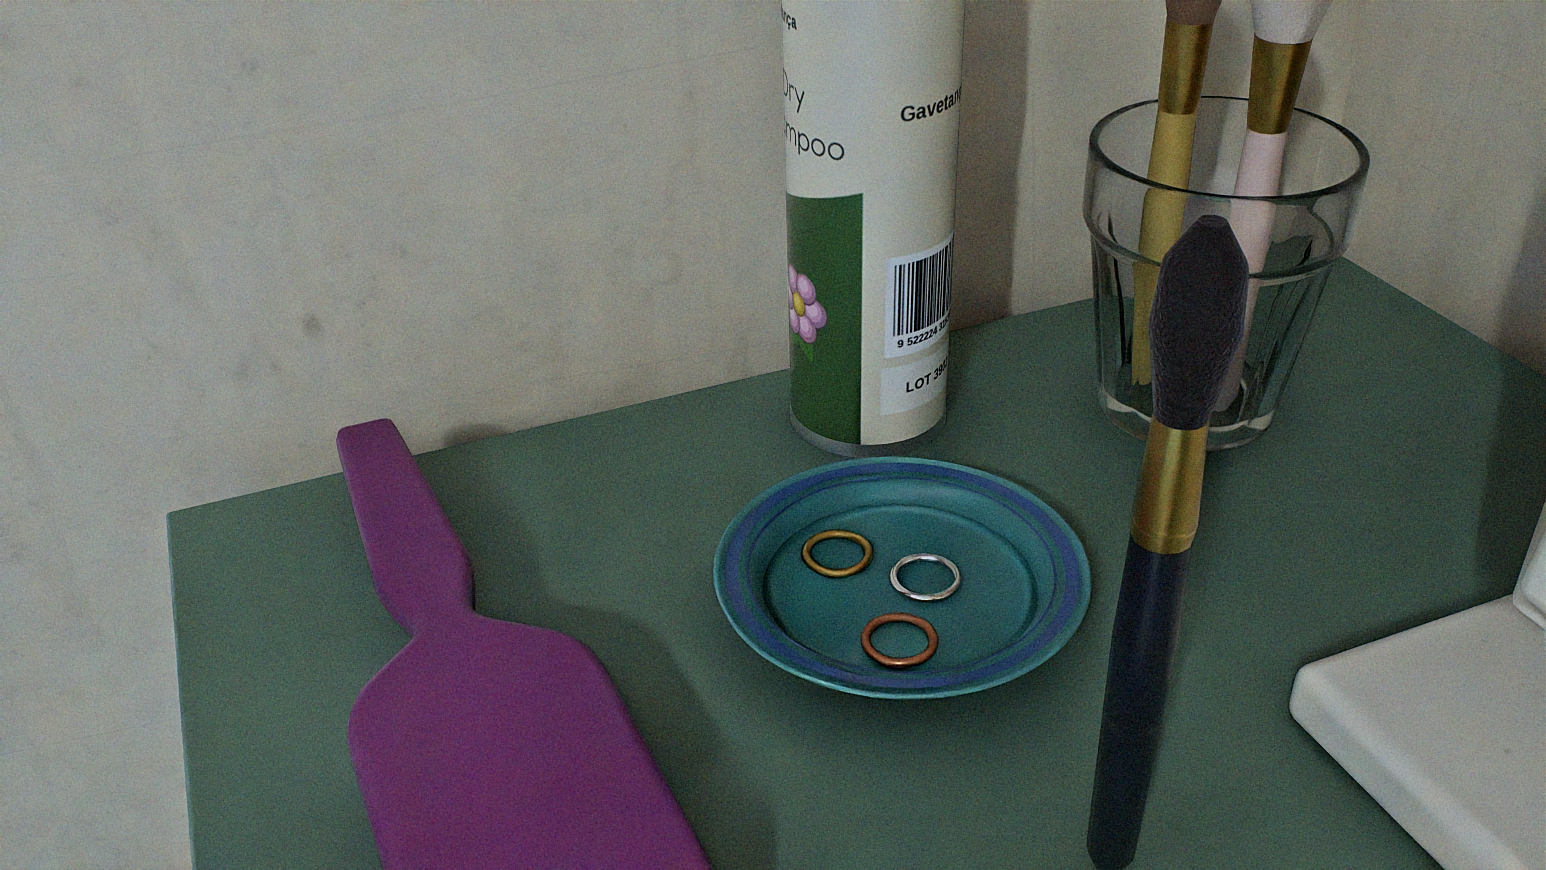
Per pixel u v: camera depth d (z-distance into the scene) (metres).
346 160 0.437
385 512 0.392
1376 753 0.326
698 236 0.498
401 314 0.470
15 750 0.500
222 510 0.441
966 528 0.412
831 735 0.355
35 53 0.389
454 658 0.341
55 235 0.415
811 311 0.436
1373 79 0.566
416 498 0.398
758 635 0.363
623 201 0.480
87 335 0.434
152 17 0.395
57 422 0.445
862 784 0.341
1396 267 0.578
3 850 0.520
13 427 0.440
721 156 0.486
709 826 0.332
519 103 0.448
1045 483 0.442
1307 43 0.387
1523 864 0.295
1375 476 0.441
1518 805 0.308
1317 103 0.577
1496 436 0.458
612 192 0.477
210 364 0.454
